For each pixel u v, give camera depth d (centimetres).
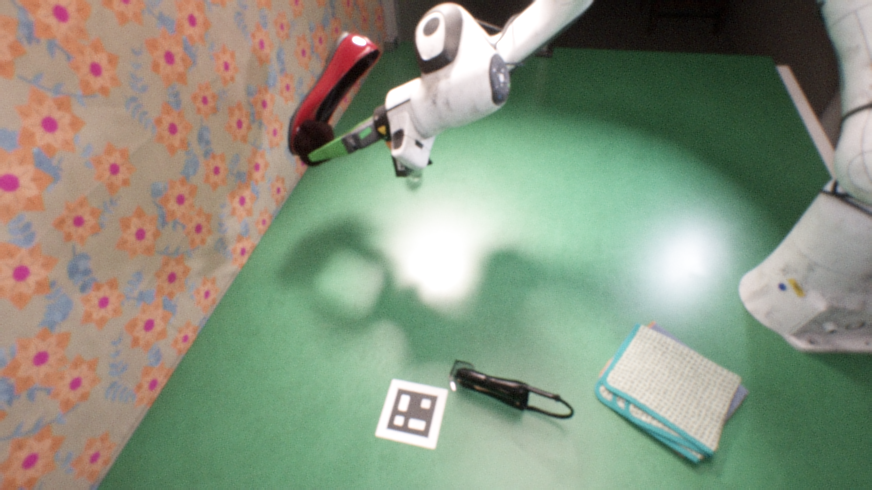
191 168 72.8
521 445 63.5
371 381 71.4
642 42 288.7
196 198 74.8
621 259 84.2
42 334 53.4
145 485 63.3
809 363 68.6
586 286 80.7
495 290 81.4
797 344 69.7
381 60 143.5
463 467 62.1
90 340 59.6
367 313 80.0
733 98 116.5
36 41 48.7
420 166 71.7
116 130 59.2
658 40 289.0
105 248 59.9
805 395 65.4
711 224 88.4
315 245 91.8
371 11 133.6
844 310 65.6
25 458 53.4
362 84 142.6
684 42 285.0
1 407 50.2
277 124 94.5
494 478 60.9
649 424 62.9
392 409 68.1
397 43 148.0
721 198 92.9
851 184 49.9
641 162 102.2
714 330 73.3
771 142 103.8
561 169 102.4
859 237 57.8
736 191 94.0
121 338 64.2
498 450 63.3
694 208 91.6
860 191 49.4
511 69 74.7
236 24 78.5
